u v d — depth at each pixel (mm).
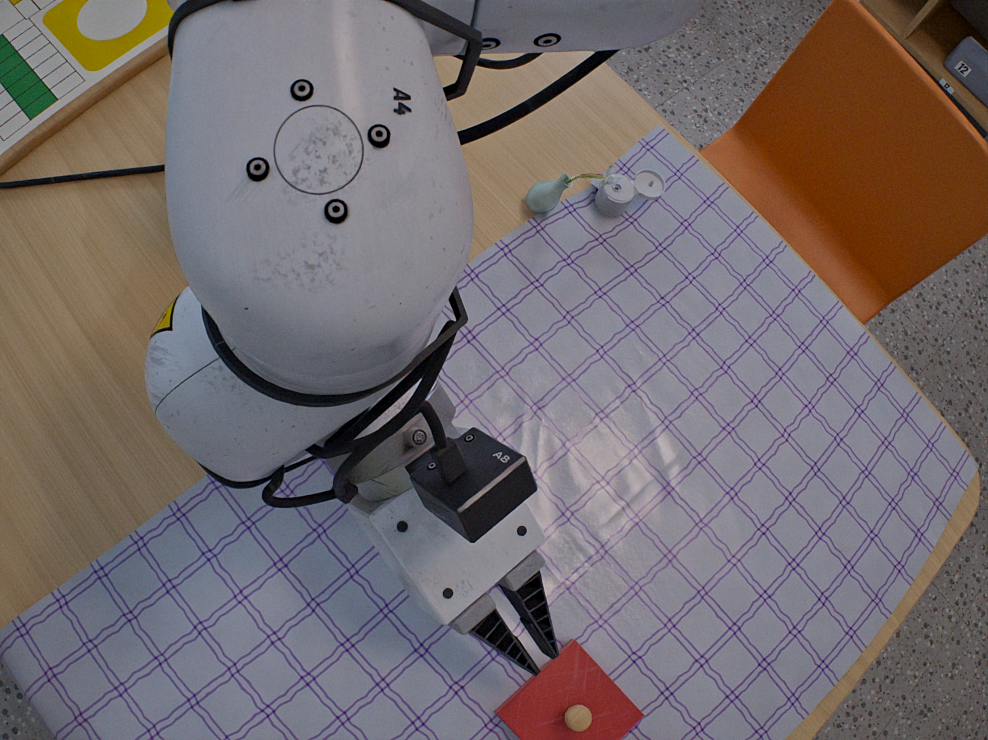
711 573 552
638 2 202
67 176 561
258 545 507
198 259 164
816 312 639
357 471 392
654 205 645
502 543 433
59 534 484
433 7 174
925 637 1305
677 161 664
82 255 550
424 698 493
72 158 573
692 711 517
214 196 156
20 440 499
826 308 642
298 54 154
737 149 1049
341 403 265
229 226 157
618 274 617
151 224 567
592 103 670
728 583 551
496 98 655
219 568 497
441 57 660
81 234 555
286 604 498
